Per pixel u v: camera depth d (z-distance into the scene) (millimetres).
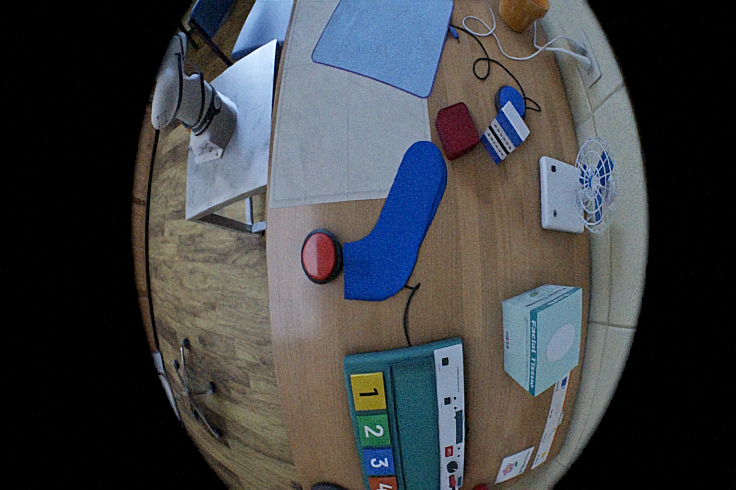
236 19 1354
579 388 383
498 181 428
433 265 414
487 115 441
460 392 358
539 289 389
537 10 348
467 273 412
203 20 519
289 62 456
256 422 1061
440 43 455
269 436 1053
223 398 1068
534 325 289
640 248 207
